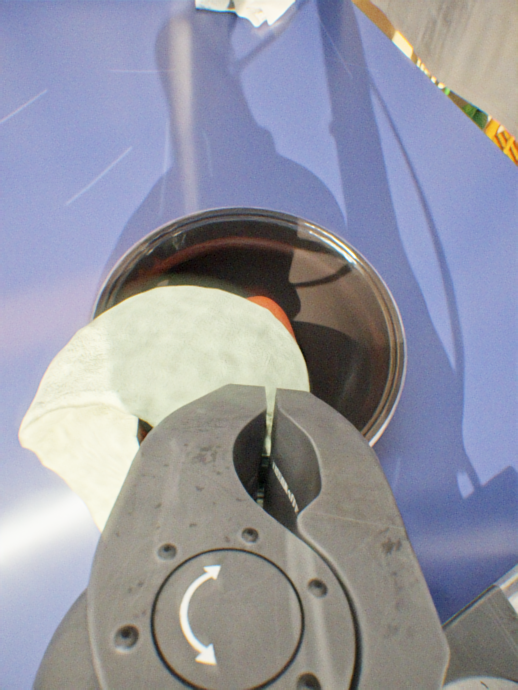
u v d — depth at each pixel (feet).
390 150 1.355
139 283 0.815
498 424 1.008
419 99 1.478
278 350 0.653
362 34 1.602
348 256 0.855
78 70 1.351
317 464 0.367
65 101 1.289
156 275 0.845
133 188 1.179
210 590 0.246
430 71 1.542
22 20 1.424
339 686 0.206
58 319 0.995
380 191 1.276
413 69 1.546
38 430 0.636
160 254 0.834
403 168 1.328
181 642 0.218
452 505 0.918
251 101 1.378
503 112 1.442
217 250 0.902
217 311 0.663
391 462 0.942
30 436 0.647
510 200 1.322
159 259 0.836
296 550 0.277
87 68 1.360
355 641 0.243
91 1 1.506
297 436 0.425
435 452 0.963
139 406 0.564
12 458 0.861
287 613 0.237
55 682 0.229
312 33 1.569
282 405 0.474
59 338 0.977
